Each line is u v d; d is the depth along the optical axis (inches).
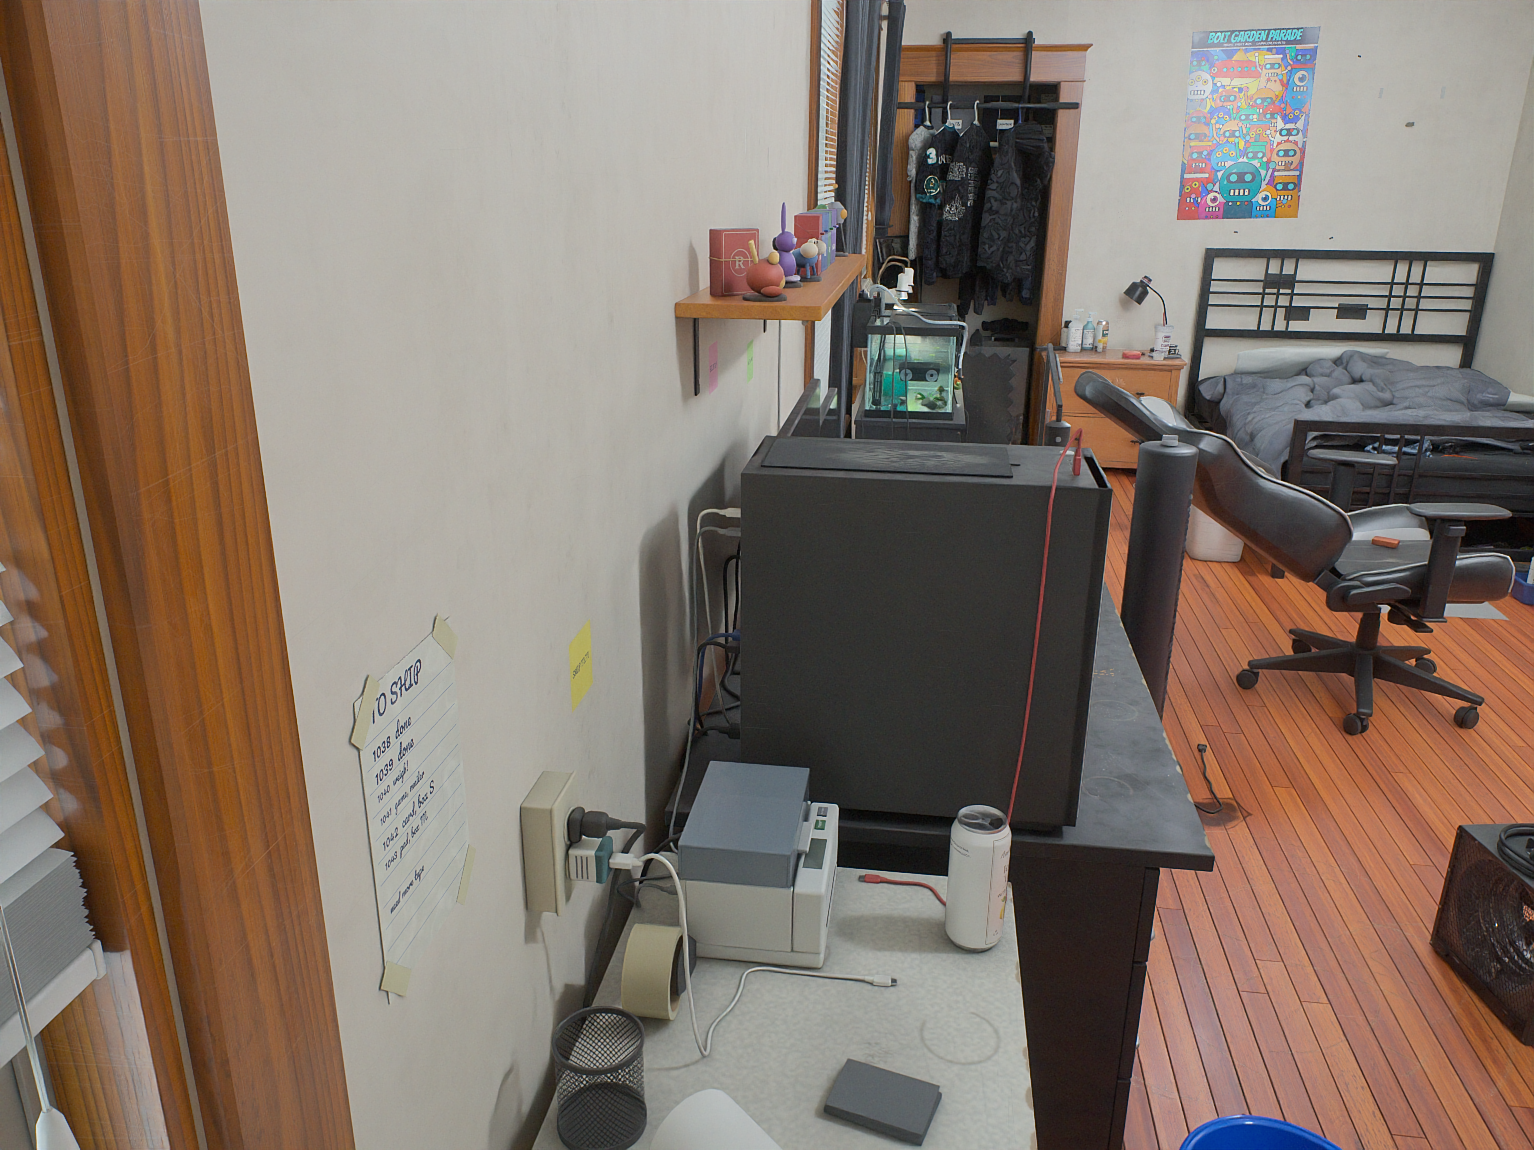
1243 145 237.67
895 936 52.64
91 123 17.79
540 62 39.49
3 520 18.37
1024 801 57.88
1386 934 98.96
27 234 17.63
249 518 22.55
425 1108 34.56
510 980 41.54
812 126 119.34
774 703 58.10
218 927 22.26
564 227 42.98
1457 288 240.63
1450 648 158.62
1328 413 189.28
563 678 45.88
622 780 56.28
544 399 41.79
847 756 58.48
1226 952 96.52
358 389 28.12
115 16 18.18
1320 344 247.92
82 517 19.11
